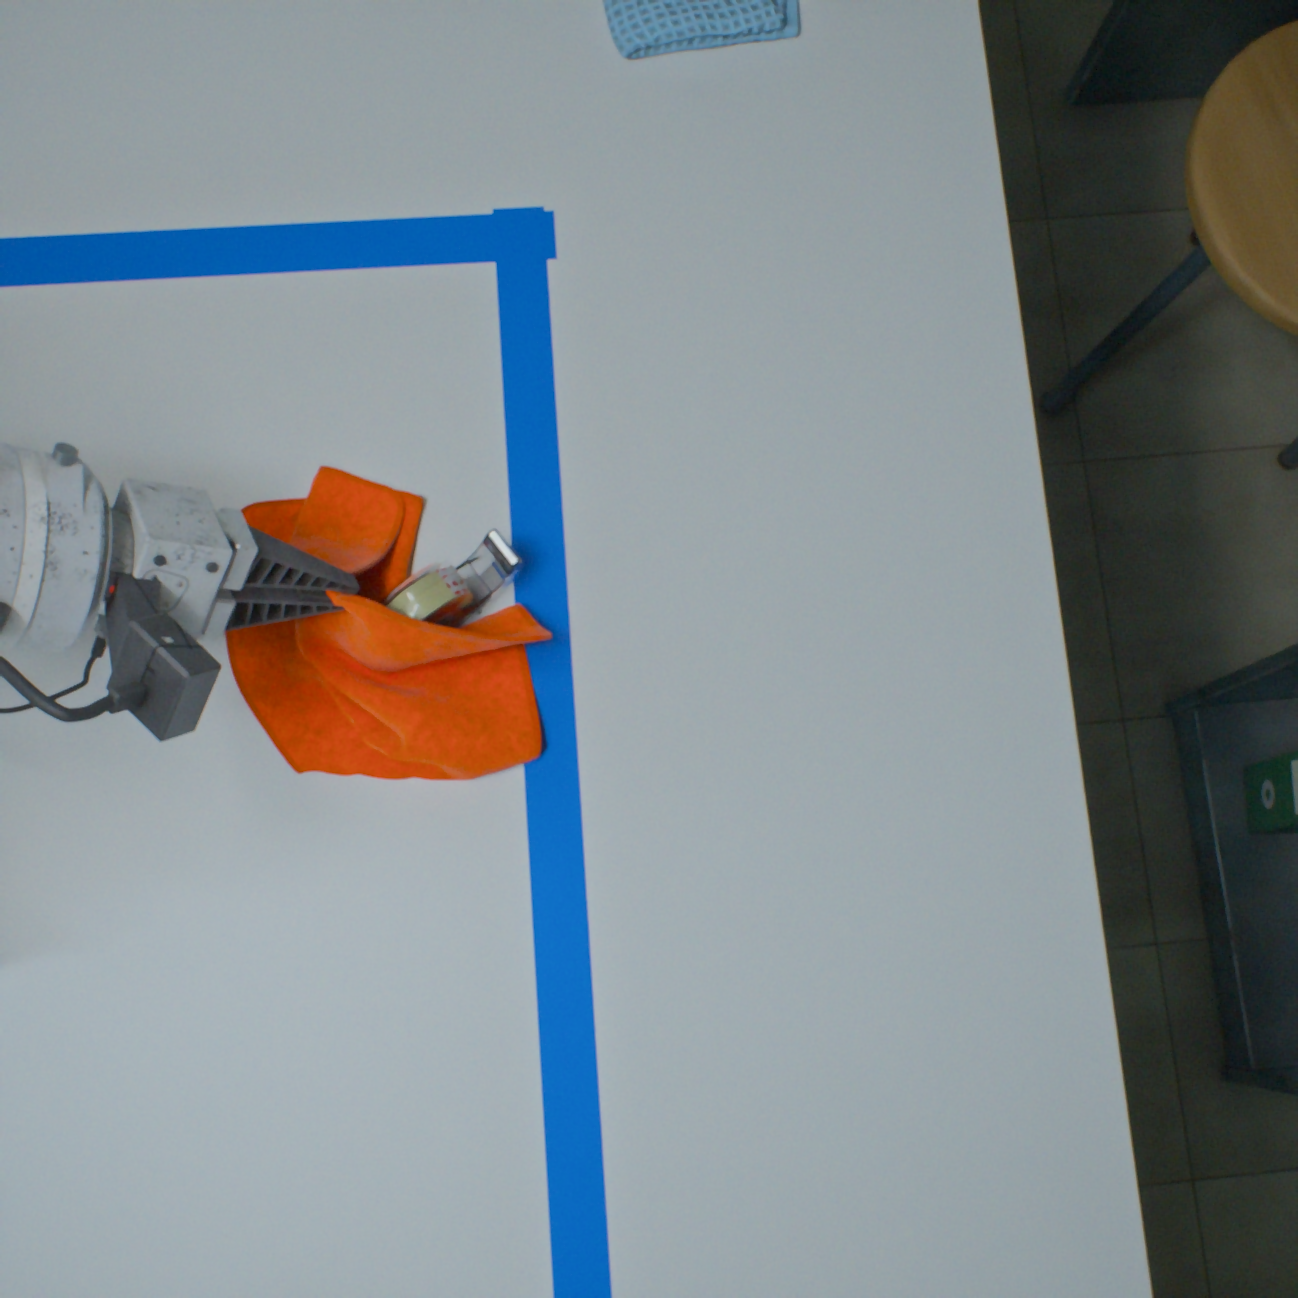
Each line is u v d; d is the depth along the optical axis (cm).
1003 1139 89.3
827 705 93.8
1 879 90.0
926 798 92.9
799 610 94.8
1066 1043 90.5
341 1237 87.0
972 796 93.0
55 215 97.9
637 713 93.2
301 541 91.8
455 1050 89.1
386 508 93.9
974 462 97.1
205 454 95.3
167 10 100.9
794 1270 87.5
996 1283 87.8
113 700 71.2
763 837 92.1
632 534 95.3
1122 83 186.2
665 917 91.0
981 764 93.4
